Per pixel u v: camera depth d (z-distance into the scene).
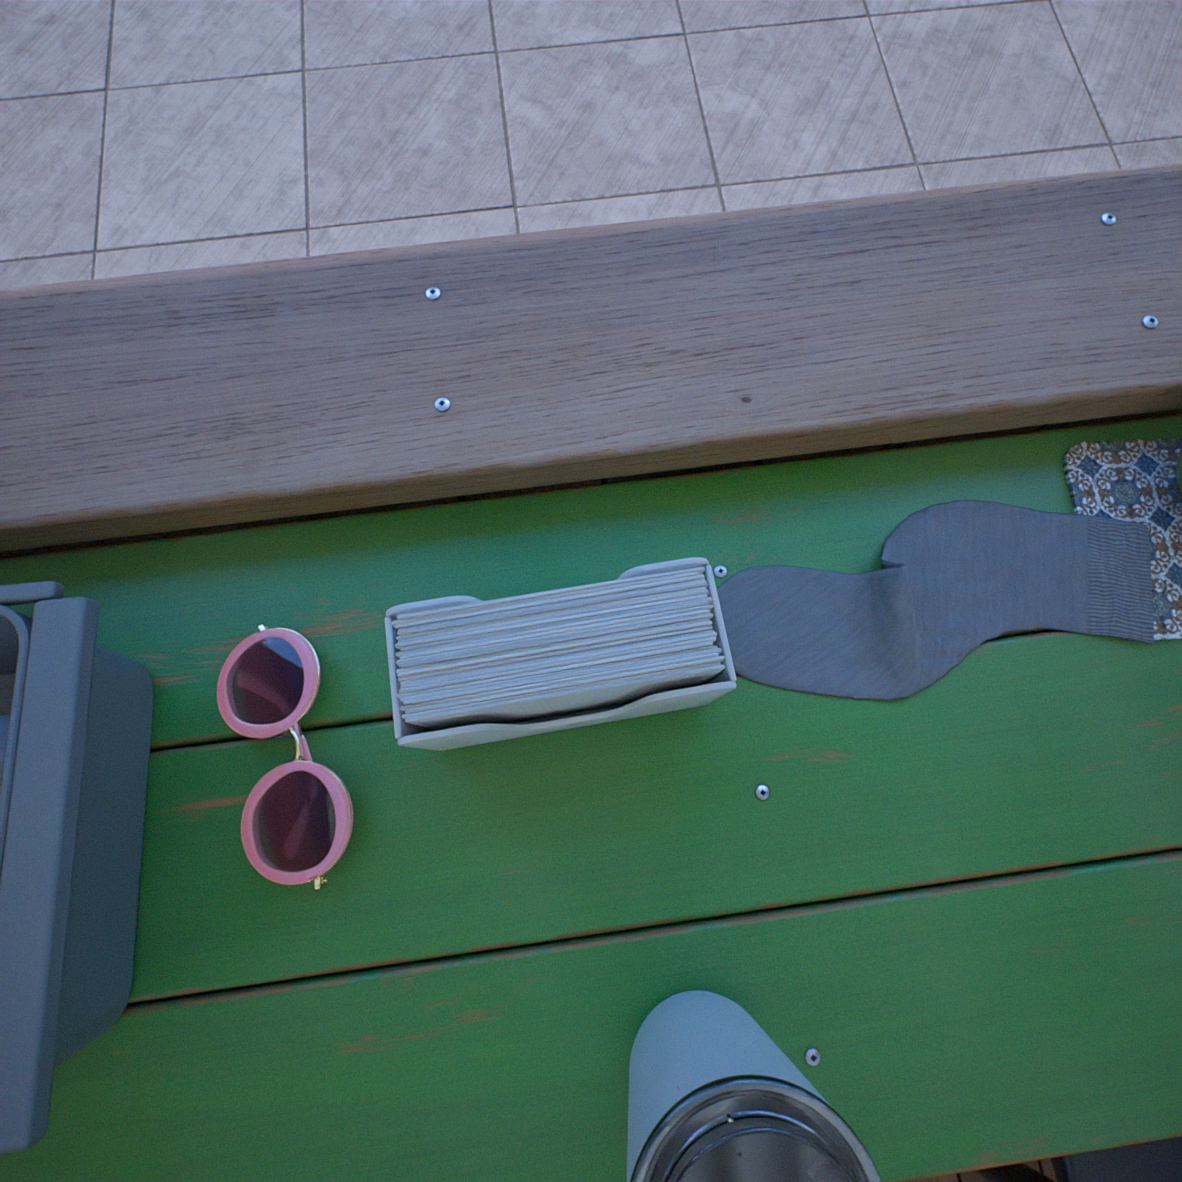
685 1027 0.283
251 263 0.407
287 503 0.379
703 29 1.800
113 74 1.753
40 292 0.400
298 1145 0.330
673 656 0.289
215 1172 0.327
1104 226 0.416
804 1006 0.347
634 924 0.357
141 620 0.399
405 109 1.723
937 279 0.405
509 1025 0.344
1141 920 0.358
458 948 0.354
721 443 0.380
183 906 0.359
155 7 1.814
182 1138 0.331
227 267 0.406
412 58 1.772
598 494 0.421
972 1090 0.338
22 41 1.780
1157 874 0.364
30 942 0.259
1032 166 1.683
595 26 1.801
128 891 0.347
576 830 0.369
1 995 0.254
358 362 0.389
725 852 0.367
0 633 0.321
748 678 0.390
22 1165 0.328
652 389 0.385
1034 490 0.423
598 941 0.356
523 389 0.384
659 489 0.423
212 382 0.385
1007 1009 0.347
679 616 0.295
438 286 0.402
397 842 0.367
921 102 1.735
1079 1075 0.339
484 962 0.352
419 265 0.406
